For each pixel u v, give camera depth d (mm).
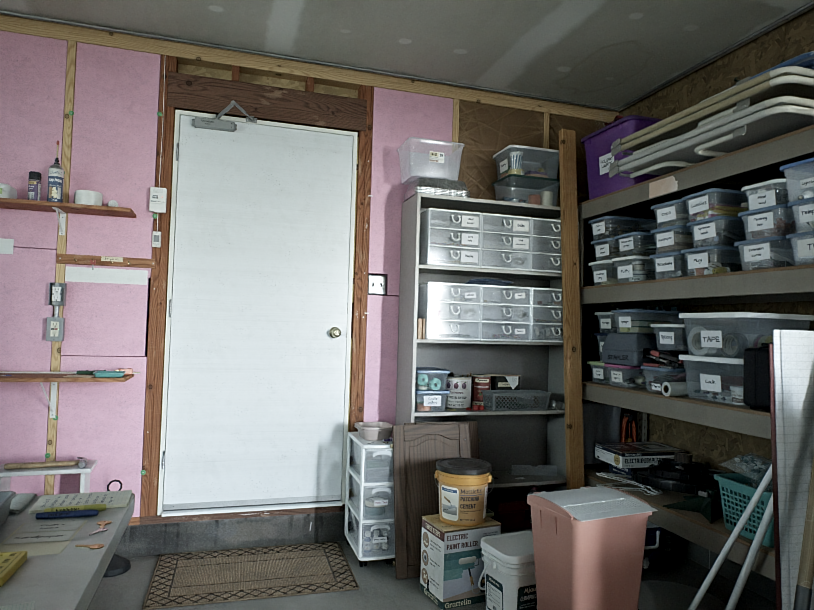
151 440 3028
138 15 2857
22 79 2904
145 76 3069
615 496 2178
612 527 2029
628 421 3707
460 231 3279
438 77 3464
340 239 3346
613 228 3321
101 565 1118
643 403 2857
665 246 2826
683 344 2948
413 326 3146
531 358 3666
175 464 3058
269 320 3218
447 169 3488
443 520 2652
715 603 2531
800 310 2625
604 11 2703
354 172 3380
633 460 3096
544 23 2822
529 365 3660
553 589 2075
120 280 3007
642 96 3602
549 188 3613
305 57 3254
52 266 2919
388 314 3419
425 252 3198
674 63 3199
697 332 2618
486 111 3651
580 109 3834
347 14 2793
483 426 3558
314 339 3287
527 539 2503
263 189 3228
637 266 3035
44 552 1136
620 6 2657
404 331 3300
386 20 2837
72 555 1126
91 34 2999
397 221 3449
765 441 2768
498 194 3568
